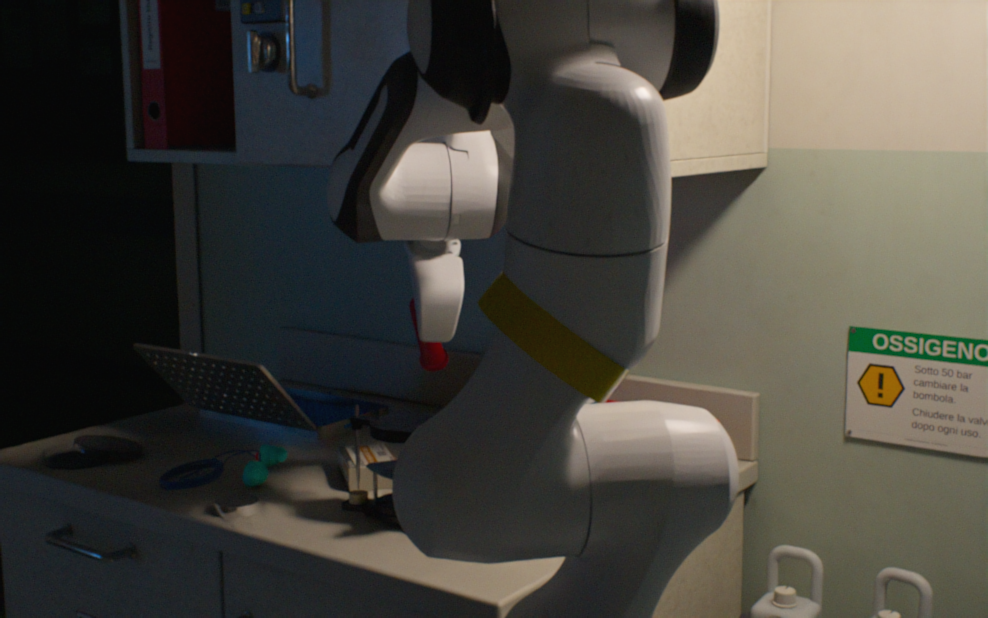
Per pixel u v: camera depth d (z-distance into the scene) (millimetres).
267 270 2136
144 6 1780
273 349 2153
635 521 873
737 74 1484
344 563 1285
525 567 1261
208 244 2215
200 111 1834
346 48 1525
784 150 1563
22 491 1617
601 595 888
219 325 2227
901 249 1494
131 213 5214
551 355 815
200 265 2235
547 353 815
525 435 835
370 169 1132
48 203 5543
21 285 5785
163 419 1859
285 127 1604
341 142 1551
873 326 1526
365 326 2020
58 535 1590
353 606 1321
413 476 858
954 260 1459
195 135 1831
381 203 1181
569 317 810
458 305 1337
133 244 5268
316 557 1308
